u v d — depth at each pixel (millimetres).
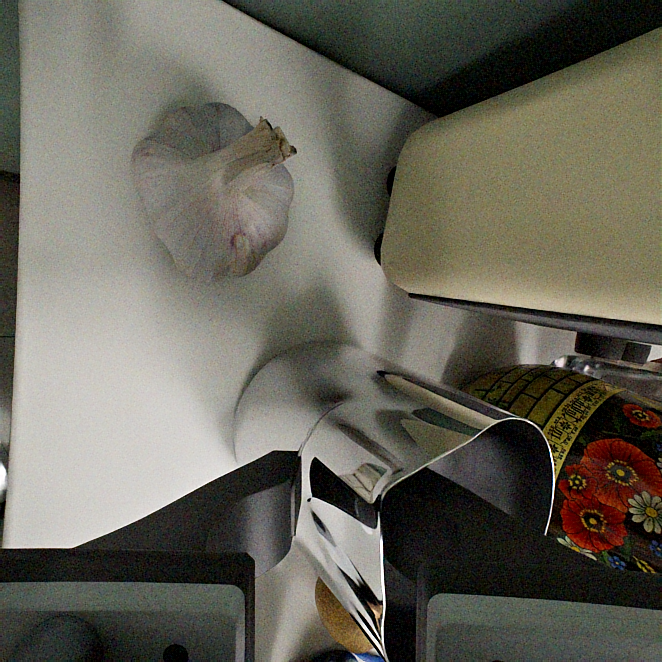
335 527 107
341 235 195
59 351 137
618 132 103
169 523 76
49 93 125
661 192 94
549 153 118
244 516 88
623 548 169
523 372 233
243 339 175
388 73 188
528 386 218
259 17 159
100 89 132
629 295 100
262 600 205
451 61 172
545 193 117
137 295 148
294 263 183
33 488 140
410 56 172
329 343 180
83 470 147
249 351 177
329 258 193
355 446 108
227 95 154
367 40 165
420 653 51
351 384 138
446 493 91
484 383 241
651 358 475
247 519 89
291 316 187
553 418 199
